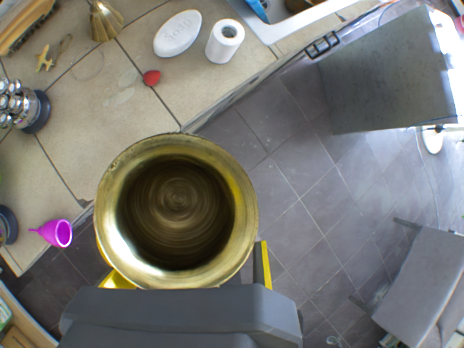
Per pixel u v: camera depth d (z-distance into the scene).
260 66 0.389
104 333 0.077
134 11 0.334
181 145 0.145
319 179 1.380
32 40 0.292
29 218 0.319
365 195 1.471
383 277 1.593
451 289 0.841
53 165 0.327
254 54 0.386
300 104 1.323
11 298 0.901
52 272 1.076
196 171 0.231
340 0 0.417
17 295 1.011
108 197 0.138
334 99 1.286
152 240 0.217
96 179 0.345
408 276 1.164
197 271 0.155
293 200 1.352
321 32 0.411
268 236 1.334
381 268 1.575
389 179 1.518
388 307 1.157
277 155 1.312
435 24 0.537
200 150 0.147
